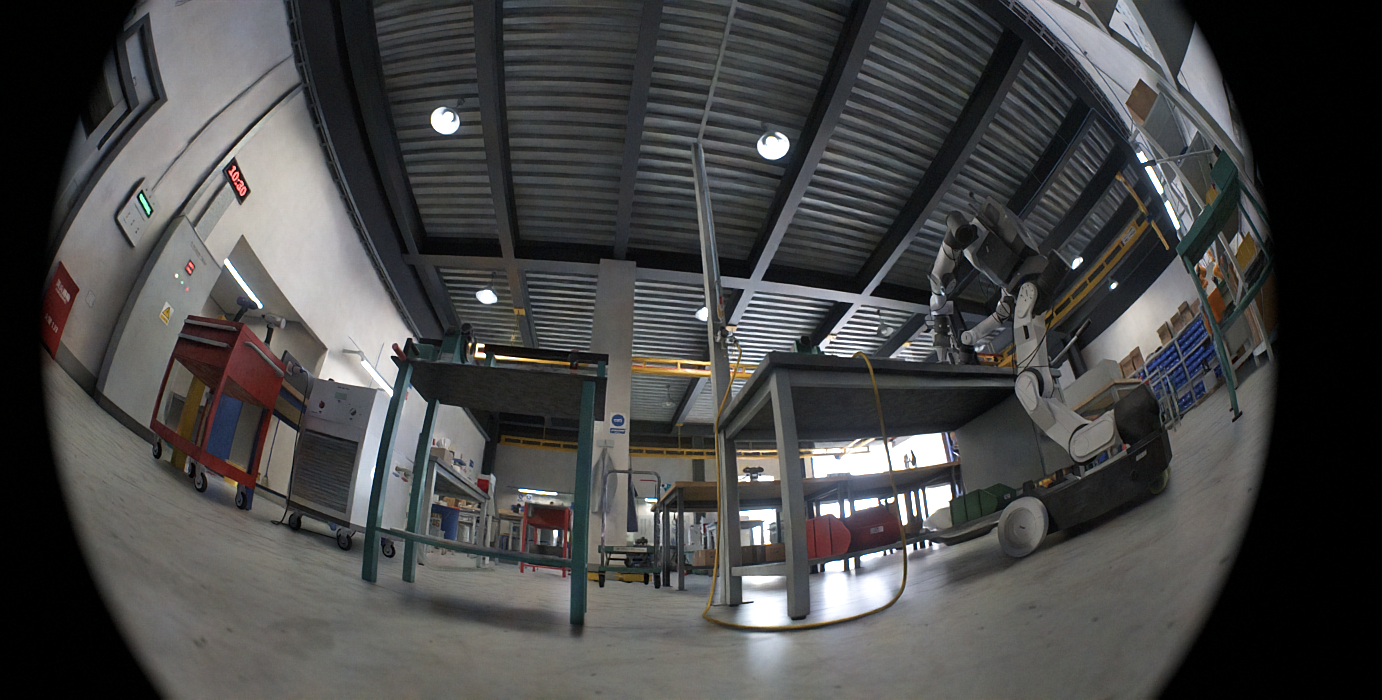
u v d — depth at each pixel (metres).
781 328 9.131
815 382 1.307
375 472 1.035
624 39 3.887
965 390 1.572
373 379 5.562
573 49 3.969
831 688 0.321
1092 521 0.636
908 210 5.877
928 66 3.739
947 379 1.407
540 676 0.413
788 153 5.305
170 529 0.227
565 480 12.649
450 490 3.516
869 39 3.255
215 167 1.680
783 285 7.106
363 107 3.735
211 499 0.809
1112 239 4.849
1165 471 0.354
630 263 6.590
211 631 0.101
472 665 0.398
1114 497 0.490
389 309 6.023
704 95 4.562
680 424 12.909
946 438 11.679
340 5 2.386
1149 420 0.473
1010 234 1.133
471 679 0.338
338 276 4.363
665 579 3.062
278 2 1.511
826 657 0.466
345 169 4.033
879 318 8.856
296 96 2.557
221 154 1.727
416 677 0.285
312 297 3.798
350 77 3.432
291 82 2.372
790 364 1.296
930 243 6.552
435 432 8.331
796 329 9.180
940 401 1.665
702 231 2.609
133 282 0.906
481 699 0.280
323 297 4.050
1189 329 3.187
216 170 1.698
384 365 5.945
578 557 1.032
